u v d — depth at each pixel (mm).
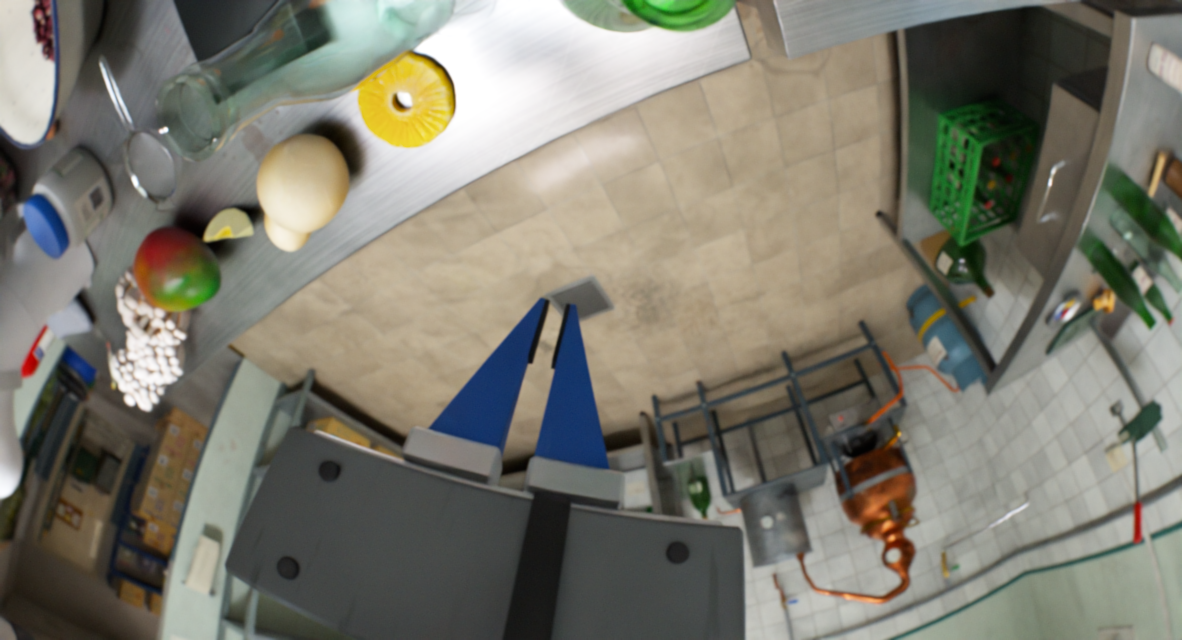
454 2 226
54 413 1498
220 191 293
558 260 1523
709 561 95
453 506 95
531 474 114
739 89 1093
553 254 1500
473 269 1519
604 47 261
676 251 1534
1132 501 492
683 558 93
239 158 275
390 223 351
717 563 94
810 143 1226
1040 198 520
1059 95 368
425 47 246
